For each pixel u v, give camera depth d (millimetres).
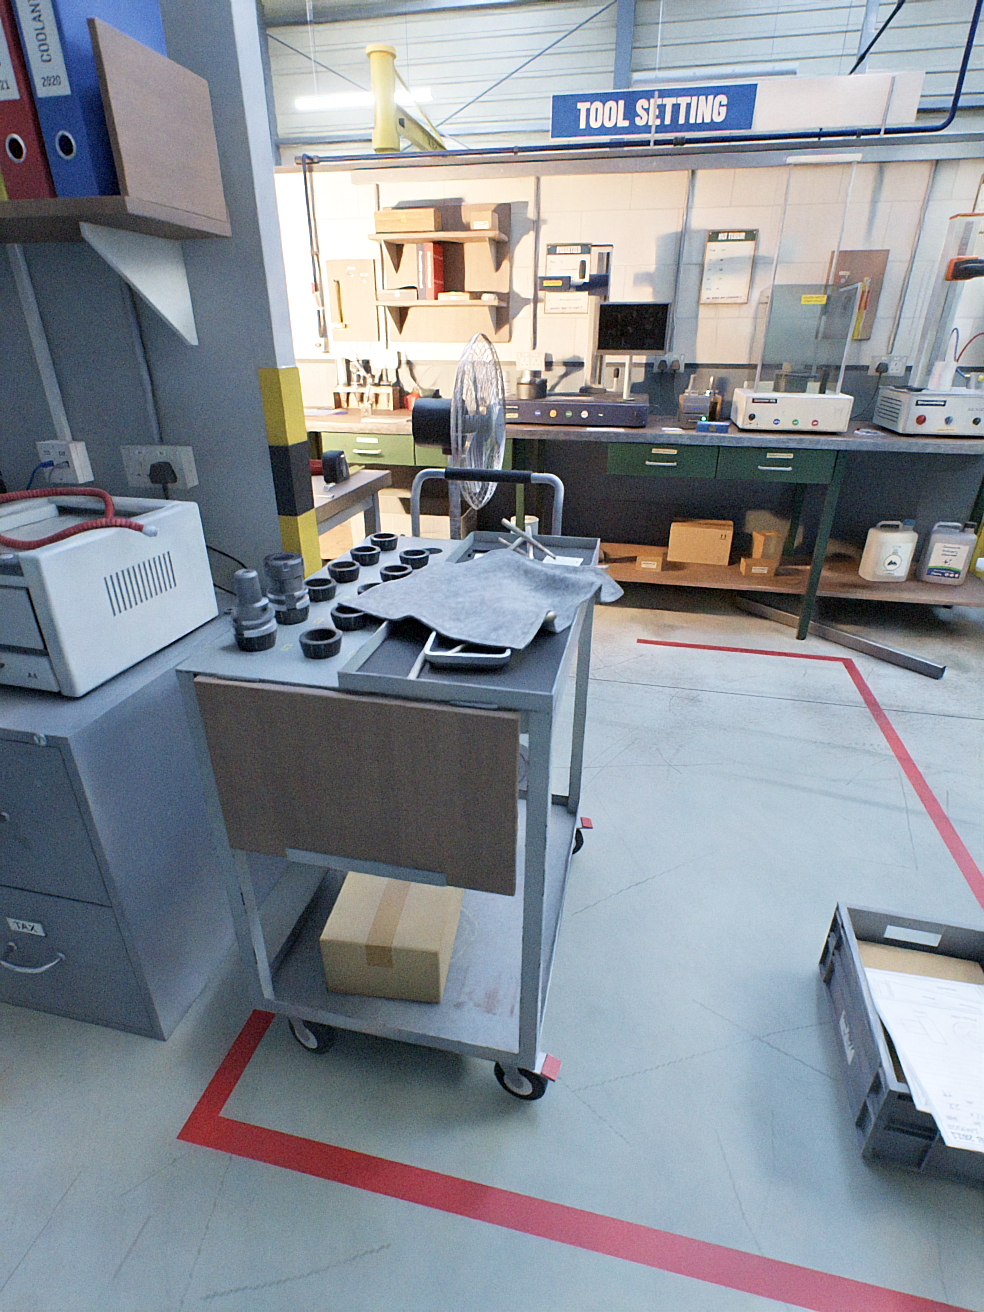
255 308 1287
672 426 3004
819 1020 1358
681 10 7422
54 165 970
